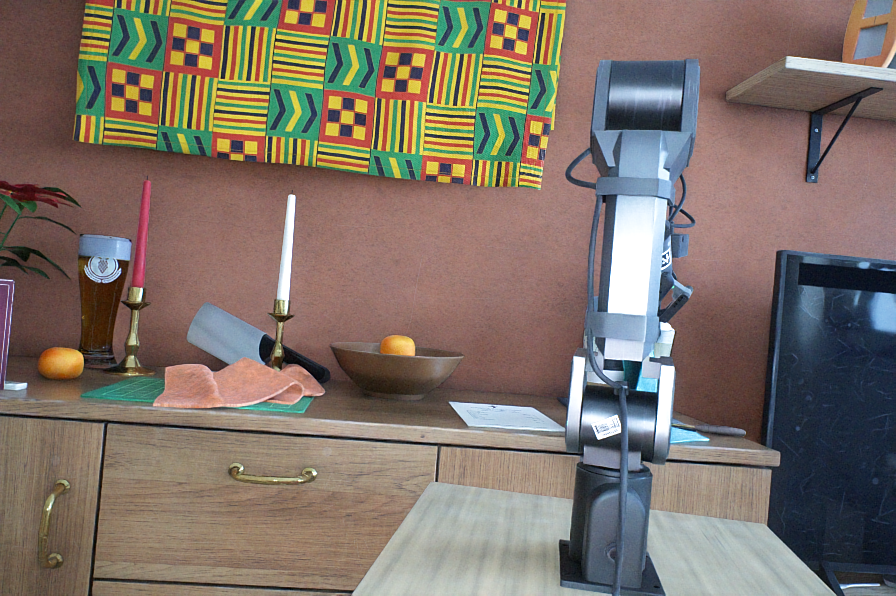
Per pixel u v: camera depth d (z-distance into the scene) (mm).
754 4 1460
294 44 1287
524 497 791
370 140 1300
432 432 945
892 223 1486
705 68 1450
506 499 777
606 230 571
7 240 1325
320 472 935
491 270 1408
